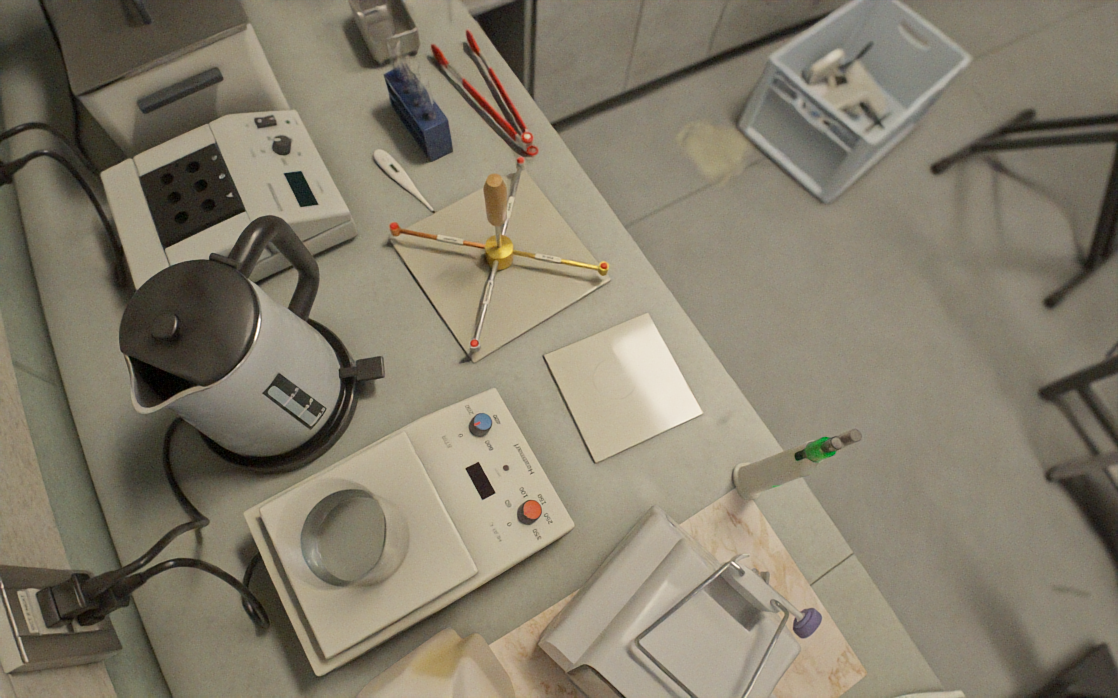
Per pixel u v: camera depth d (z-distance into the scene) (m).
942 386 1.734
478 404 0.646
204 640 0.592
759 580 0.523
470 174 0.818
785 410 1.674
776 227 1.890
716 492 0.686
